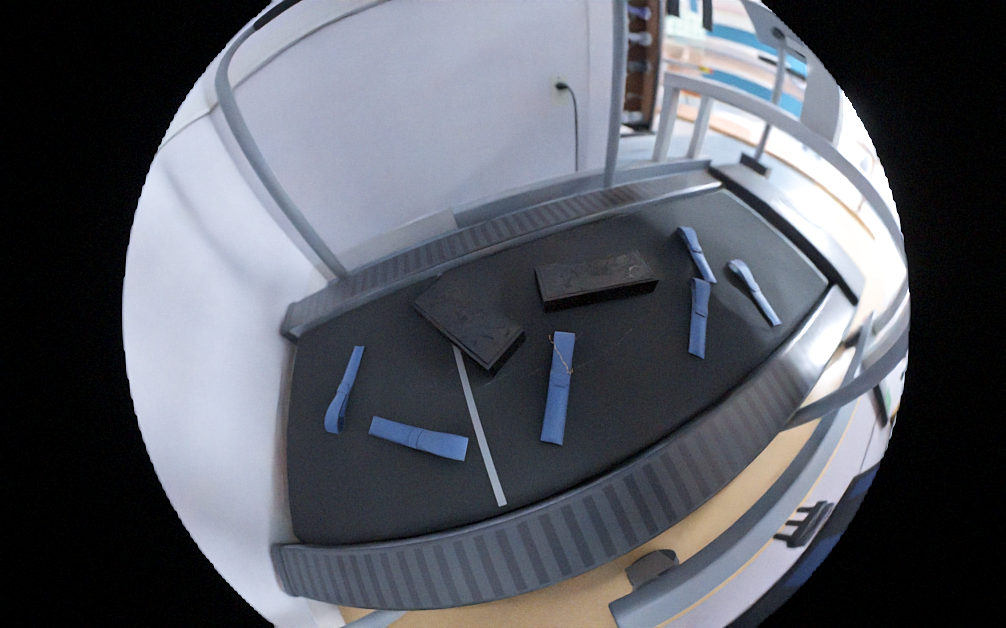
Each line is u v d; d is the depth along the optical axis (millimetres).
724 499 352
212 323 335
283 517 323
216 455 236
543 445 336
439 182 824
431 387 410
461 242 615
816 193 1023
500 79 607
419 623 268
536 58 576
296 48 286
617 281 443
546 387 387
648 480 276
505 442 345
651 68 922
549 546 246
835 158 196
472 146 762
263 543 223
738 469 250
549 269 481
